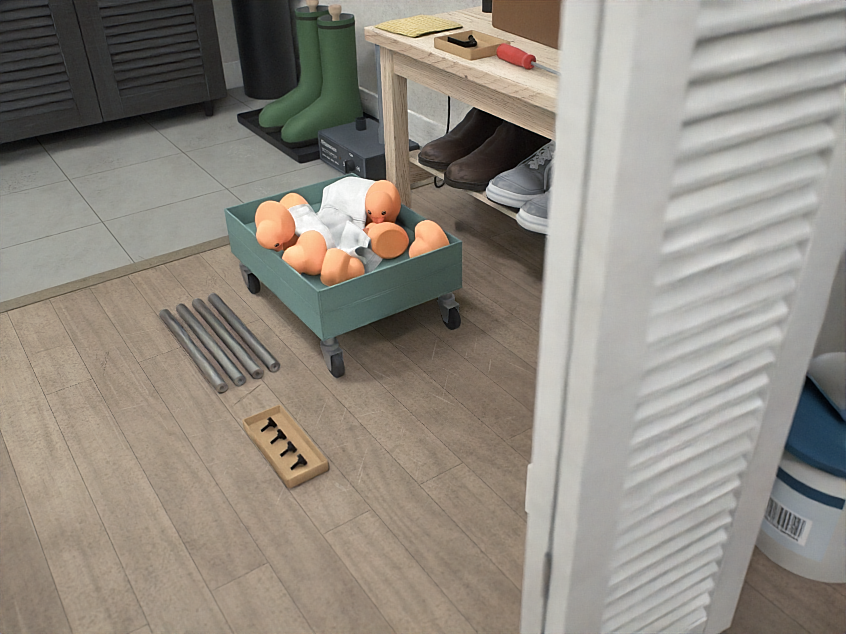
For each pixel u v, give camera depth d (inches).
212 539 44.06
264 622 39.52
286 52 106.85
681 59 18.96
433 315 62.60
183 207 80.39
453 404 53.37
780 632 38.40
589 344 22.90
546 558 28.84
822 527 38.64
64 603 40.74
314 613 39.89
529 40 62.11
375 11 92.47
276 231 55.72
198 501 46.48
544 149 63.83
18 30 85.51
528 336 59.88
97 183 86.01
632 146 19.52
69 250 73.14
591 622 30.51
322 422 52.13
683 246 22.57
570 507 26.59
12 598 41.07
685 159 21.56
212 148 93.96
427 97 89.33
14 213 80.11
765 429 30.12
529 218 57.66
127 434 51.58
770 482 32.56
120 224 77.45
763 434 30.23
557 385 24.97
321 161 89.80
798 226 25.30
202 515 45.56
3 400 54.84
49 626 39.61
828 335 47.89
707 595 35.50
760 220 23.82
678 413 27.12
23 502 46.73
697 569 33.31
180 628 39.34
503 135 66.52
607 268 21.22
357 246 59.09
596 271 21.62
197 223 77.24
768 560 41.99
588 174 21.05
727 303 25.37
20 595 41.21
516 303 63.80
